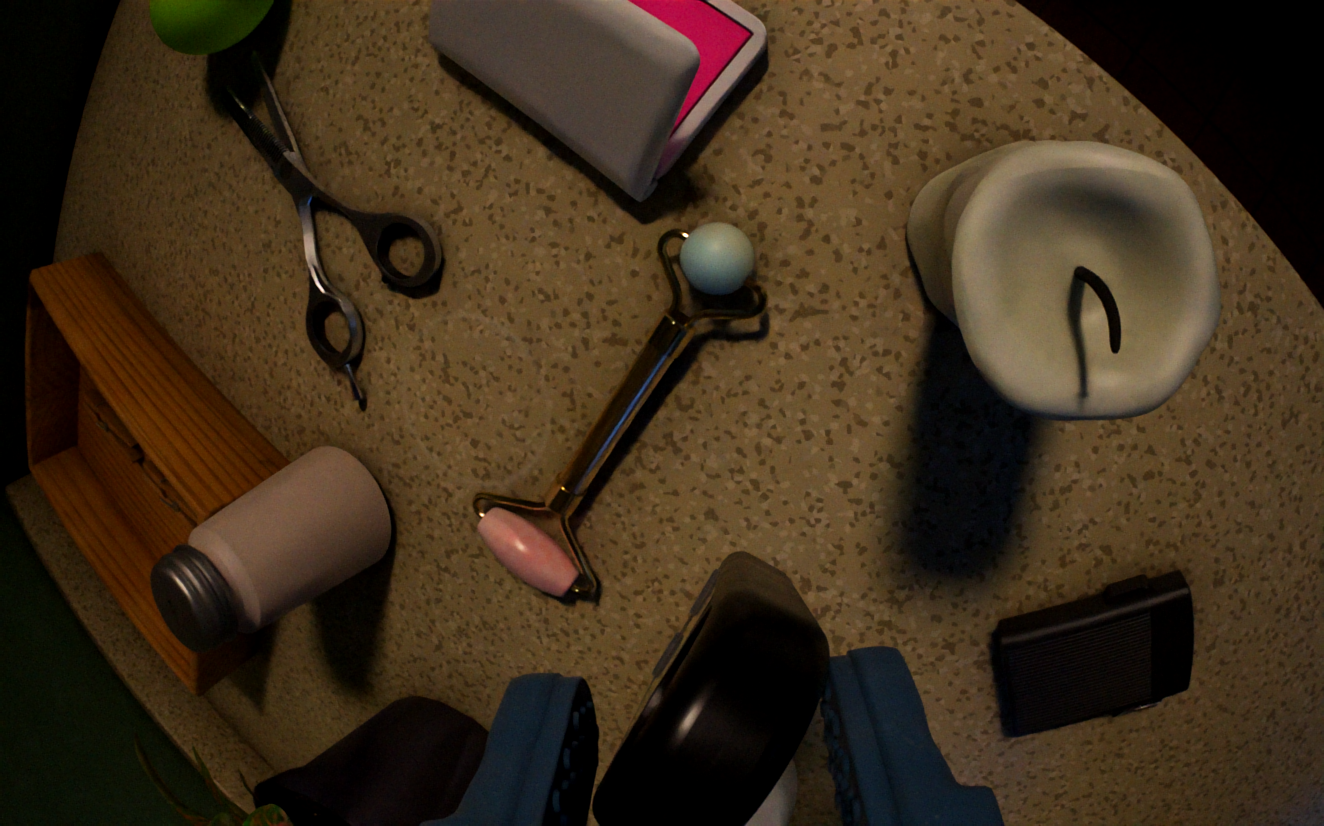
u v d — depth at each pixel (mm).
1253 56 744
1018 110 183
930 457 223
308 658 361
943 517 227
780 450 238
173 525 358
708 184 219
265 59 257
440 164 245
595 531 269
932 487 225
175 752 397
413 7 230
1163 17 788
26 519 415
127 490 372
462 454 278
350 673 351
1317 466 175
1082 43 856
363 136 252
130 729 382
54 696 348
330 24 242
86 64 299
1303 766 199
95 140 315
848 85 197
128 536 370
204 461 281
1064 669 211
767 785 76
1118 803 235
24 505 421
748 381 234
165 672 428
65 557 425
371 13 235
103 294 312
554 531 275
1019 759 243
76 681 373
